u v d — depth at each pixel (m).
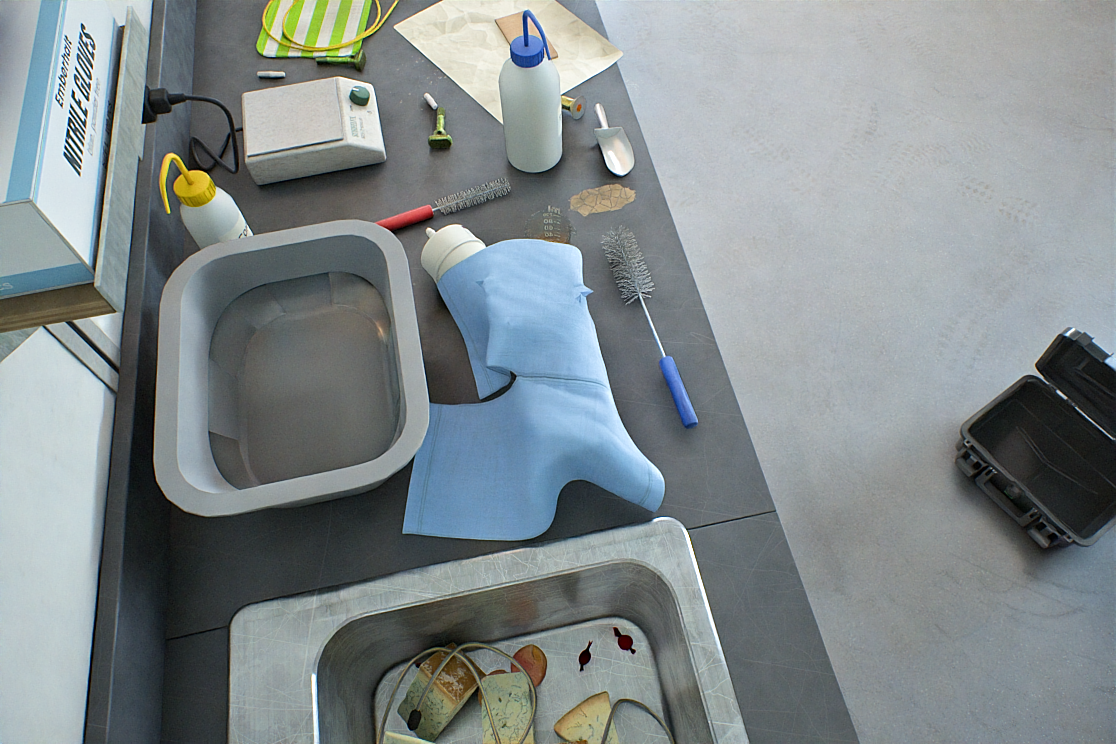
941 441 1.815
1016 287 2.029
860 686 1.553
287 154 0.991
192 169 1.044
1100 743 1.498
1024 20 2.556
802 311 2.000
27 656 0.571
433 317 0.921
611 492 0.809
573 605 0.855
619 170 1.031
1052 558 1.676
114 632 0.658
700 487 0.811
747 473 0.818
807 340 1.956
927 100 2.377
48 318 0.487
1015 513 1.706
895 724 1.518
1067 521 1.712
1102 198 2.175
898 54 2.482
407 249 0.972
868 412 1.855
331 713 0.742
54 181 0.457
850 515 1.729
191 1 1.194
